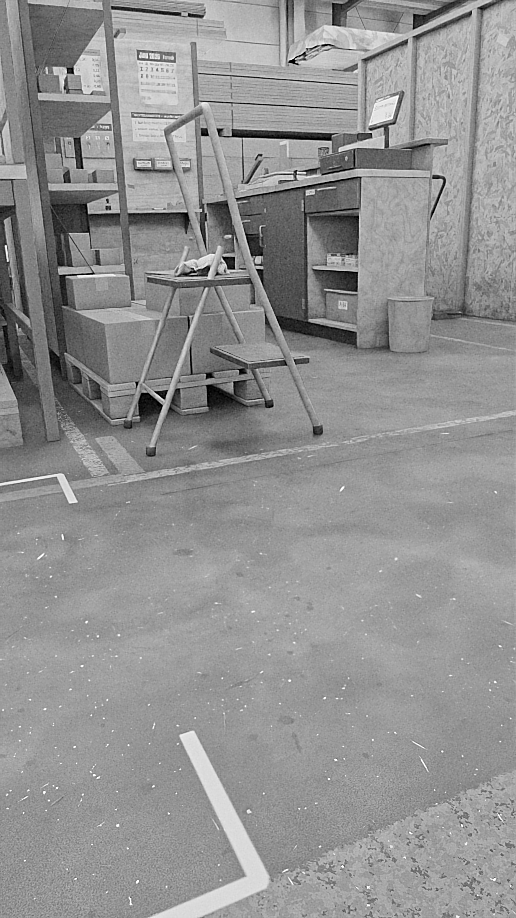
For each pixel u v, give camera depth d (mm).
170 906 586
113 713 836
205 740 786
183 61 4811
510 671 891
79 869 624
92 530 1378
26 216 1803
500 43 4091
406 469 1678
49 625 1036
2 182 1758
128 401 2168
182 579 1166
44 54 3112
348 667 913
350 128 6774
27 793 715
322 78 6503
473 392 2468
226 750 770
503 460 1722
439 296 5025
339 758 752
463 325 4284
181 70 4823
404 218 3381
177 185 5054
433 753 754
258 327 2305
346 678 890
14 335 3005
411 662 919
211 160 6297
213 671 913
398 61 5005
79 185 2705
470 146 4432
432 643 960
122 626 1028
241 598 1099
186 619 1042
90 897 596
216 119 6201
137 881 611
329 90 6565
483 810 675
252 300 4954
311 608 1062
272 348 2091
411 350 3336
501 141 4221
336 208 3431
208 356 2255
